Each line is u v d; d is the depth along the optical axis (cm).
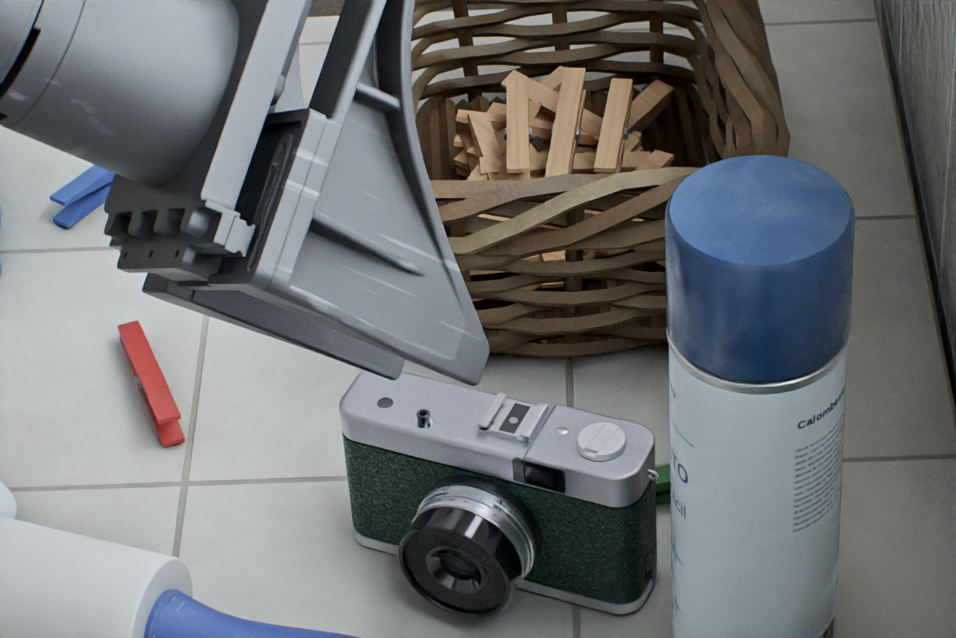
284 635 93.8
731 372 83.7
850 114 121.3
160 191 74.9
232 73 73.3
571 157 112.3
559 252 110.1
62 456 106.7
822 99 122.2
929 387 107.0
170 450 106.7
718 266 81.3
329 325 74.5
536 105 116.9
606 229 103.1
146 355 109.4
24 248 117.1
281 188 72.0
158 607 94.5
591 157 114.3
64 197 117.2
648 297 106.8
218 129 72.7
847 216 82.5
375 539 101.3
